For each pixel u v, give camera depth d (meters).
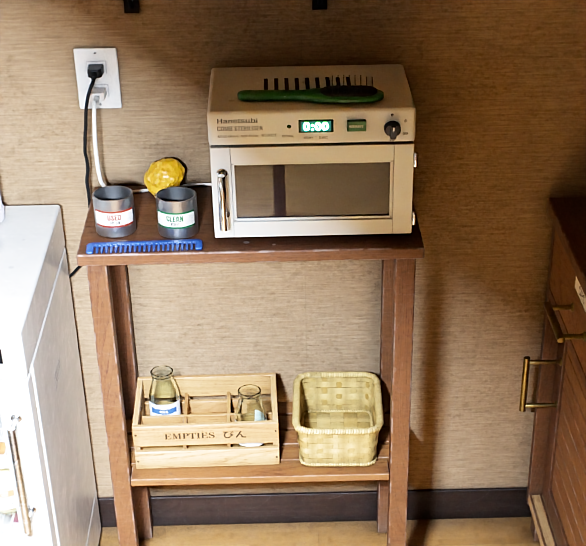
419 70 2.318
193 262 2.183
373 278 2.543
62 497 2.323
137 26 2.264
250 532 2.831
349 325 2.599
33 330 2.095
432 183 2.437
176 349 2.620
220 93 2.142
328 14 2.261
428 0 2.251
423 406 2.709
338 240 2.205
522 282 2.555
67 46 2.280
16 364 2.018
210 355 2.630
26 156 2.389
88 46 2.281
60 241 2.380
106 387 2.328
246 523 2.855
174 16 2.256
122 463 2.419
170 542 2.805
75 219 2.460
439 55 2.305
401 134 2.096
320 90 2.100
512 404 2.711
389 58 2.305
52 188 2.425
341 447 2.441
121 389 2.353
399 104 2.088
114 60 2.289
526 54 2.307
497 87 2.339
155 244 2.197
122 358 2.569
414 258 2.189
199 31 2.271
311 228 2.183
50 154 2.388
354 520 2.858
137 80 2.317
